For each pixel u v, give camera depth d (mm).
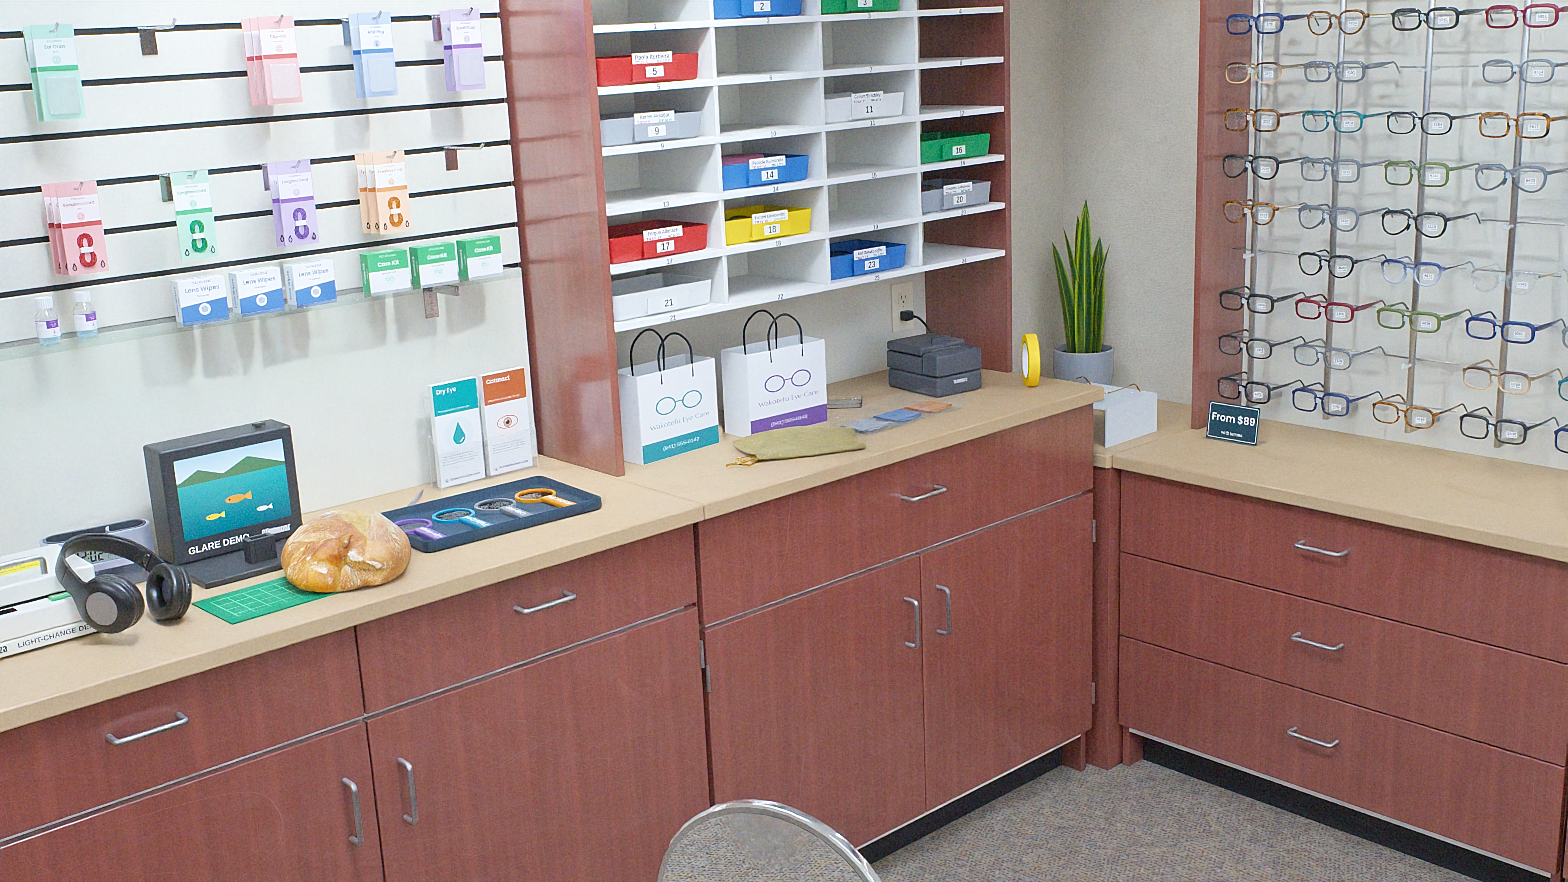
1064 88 4123
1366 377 3633
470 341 3041
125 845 2247
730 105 3369
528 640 2651
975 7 3570
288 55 2622
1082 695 3721
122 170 2566
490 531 2683
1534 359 3347
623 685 2801
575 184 2920
